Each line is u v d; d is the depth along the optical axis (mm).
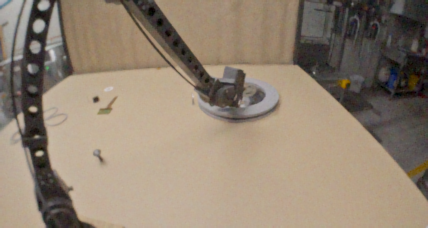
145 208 327
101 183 355
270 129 635
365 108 2188
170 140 554
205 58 1237
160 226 295
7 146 301
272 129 635
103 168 402
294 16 1172
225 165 480
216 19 1116
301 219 333
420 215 268
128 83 936
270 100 754
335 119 696
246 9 1117
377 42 2555
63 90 814
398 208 310
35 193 113
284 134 611
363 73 2805
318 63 2188
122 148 490
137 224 285
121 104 727
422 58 2166
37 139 119
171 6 1020
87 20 925
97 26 962
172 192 382
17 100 1171
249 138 588
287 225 322
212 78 442
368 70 2796
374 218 304
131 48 1101
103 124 583
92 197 309
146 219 302
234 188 412
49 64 1141
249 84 852
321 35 2349
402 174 409
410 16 2083
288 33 1231
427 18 2479
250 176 449
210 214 342
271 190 410
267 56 1296
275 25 1189
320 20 2240
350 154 514
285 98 846
